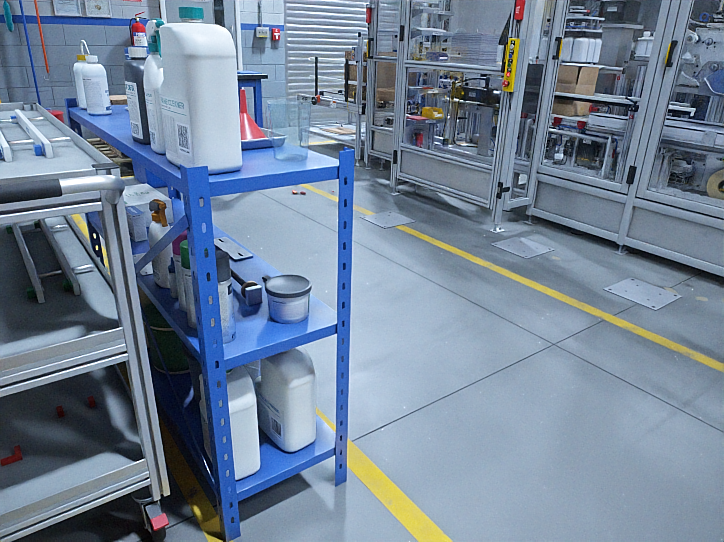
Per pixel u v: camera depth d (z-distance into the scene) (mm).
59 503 1101
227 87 963
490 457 1603
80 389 1453
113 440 1276
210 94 948
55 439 1271
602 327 2372
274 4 6616
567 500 1457
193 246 990
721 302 2648
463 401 1851
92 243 2058
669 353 2184
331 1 7121
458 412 1795
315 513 1392
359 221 3637
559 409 1825
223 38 938
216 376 1113
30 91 5420
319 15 7088
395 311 2451
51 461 1205
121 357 1073
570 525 1380
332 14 7196
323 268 2880
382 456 1593
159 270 1395
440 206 4036
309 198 4120
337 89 7615
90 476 1169
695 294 2726
